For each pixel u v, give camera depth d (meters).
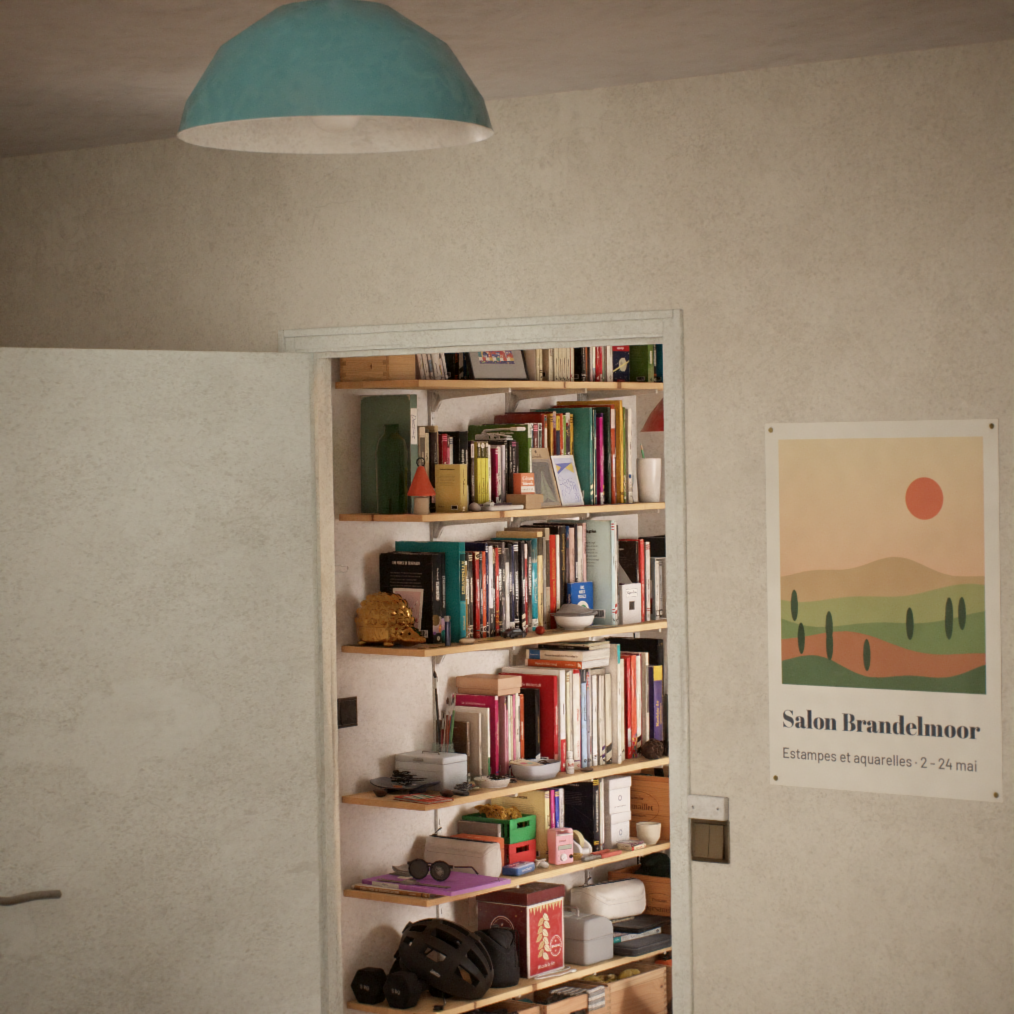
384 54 2.574
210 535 5.067
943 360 4.424
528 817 7.232
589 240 4.868
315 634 5.364
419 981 6.852
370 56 2.567
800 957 4.632
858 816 4.551
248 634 5.144
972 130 4.378
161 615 4.973
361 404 6.914
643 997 7.468
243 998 5.137
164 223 5.547
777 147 4.612
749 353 4.660
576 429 7.392
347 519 6.840
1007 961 4.383
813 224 4.572
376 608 6.812
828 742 4.582
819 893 4.604
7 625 4.698
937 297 4.427
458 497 6.832
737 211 4.667
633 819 7.701
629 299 4.816
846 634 4.553
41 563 4.756
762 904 4.677
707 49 4.385
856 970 4.562
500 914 7.189
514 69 4.584
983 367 4.378
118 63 4.432
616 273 4.833
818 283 4.569
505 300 4.993
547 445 7.314
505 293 4.993
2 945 4.691
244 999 5.139
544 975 7.185
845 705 4.558
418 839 7.147
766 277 4.634
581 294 4.883
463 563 6.900
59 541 4.787
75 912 4.818
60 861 4.791
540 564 7.304
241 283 5.415
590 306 4.871
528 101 4.946
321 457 5.362
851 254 4.527
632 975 7.538
